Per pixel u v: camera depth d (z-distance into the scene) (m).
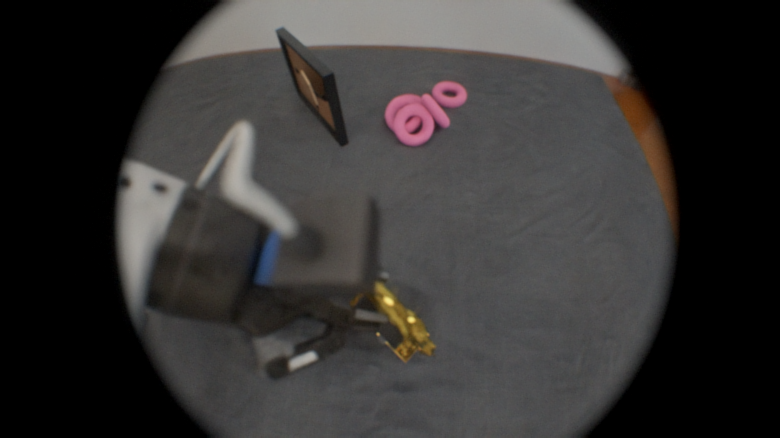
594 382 0.301
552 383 0.304
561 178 0.446
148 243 0.064
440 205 0.416
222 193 0.420
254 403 0.288
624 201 0.429
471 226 0.401
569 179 0.446
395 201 0.418
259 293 0.146
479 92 0.542
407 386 0.304
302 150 0.462
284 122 0.493
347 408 0.292
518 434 0.278
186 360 0.304
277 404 0.290
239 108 0.513
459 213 0.410
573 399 0.293
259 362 0.146
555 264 0.375
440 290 0.357
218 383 0.295
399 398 0.298
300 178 0.435
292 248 0.084
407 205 0.415
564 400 0.294
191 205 0.112
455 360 0.318
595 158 0.471
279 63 0.584
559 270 0.371
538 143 0.481
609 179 0.450
